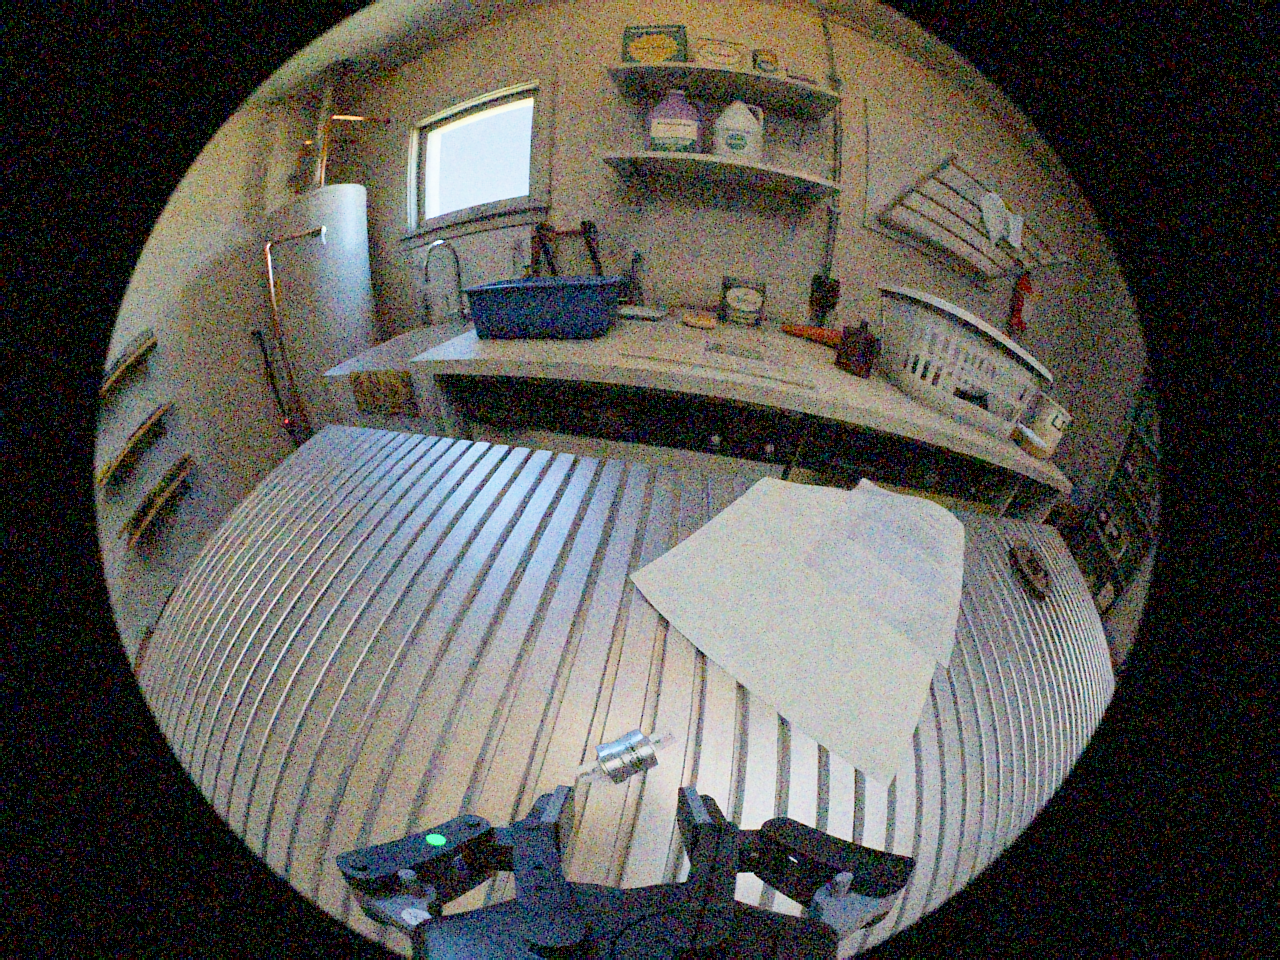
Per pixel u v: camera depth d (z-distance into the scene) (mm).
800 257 842
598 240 948
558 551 303
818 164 614
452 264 1046
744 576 284
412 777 120
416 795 110
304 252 584
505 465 409
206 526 539
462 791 123
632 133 683
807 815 109
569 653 233
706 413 557
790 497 375
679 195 807
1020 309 508
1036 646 131
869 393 483
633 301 1065
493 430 677
